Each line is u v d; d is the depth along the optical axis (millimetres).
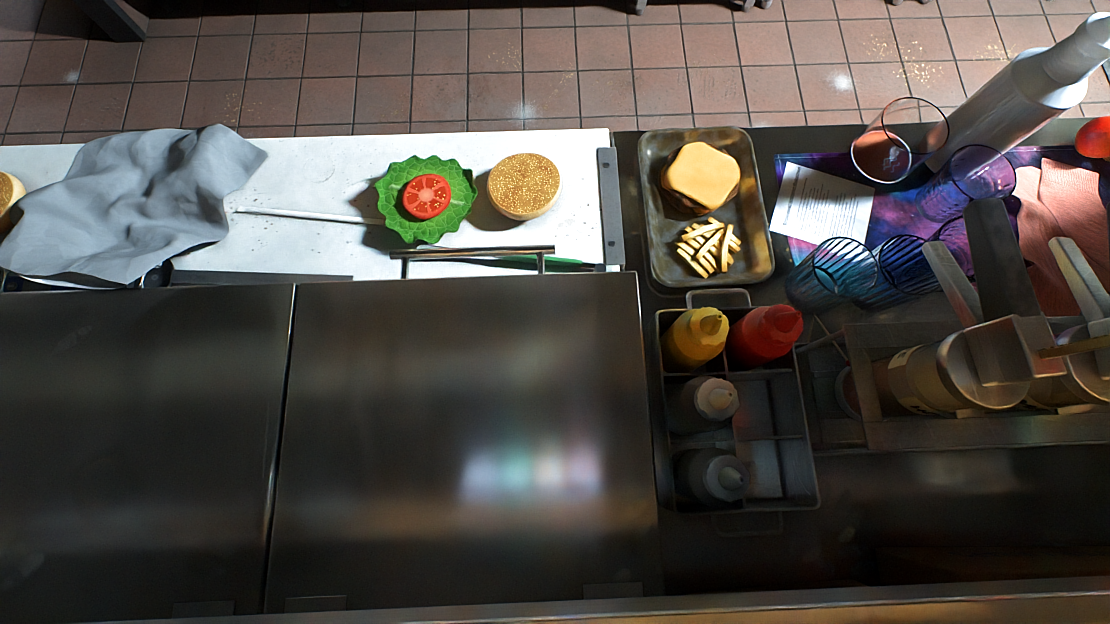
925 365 488
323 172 732
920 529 619
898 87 1890
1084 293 454
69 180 689
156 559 495
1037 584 319
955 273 461
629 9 1983
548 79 1888
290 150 741
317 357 552
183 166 689
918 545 614
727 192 712
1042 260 715
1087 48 545
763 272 694
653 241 698
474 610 312
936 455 644
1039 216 725
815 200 741
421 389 543
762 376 629
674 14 1977
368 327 562
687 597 322
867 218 733
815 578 603
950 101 1874
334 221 710
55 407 535
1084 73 568
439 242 703
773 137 772
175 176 685
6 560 494
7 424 530
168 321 562
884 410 548
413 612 313
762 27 1962
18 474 516
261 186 725
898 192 746
